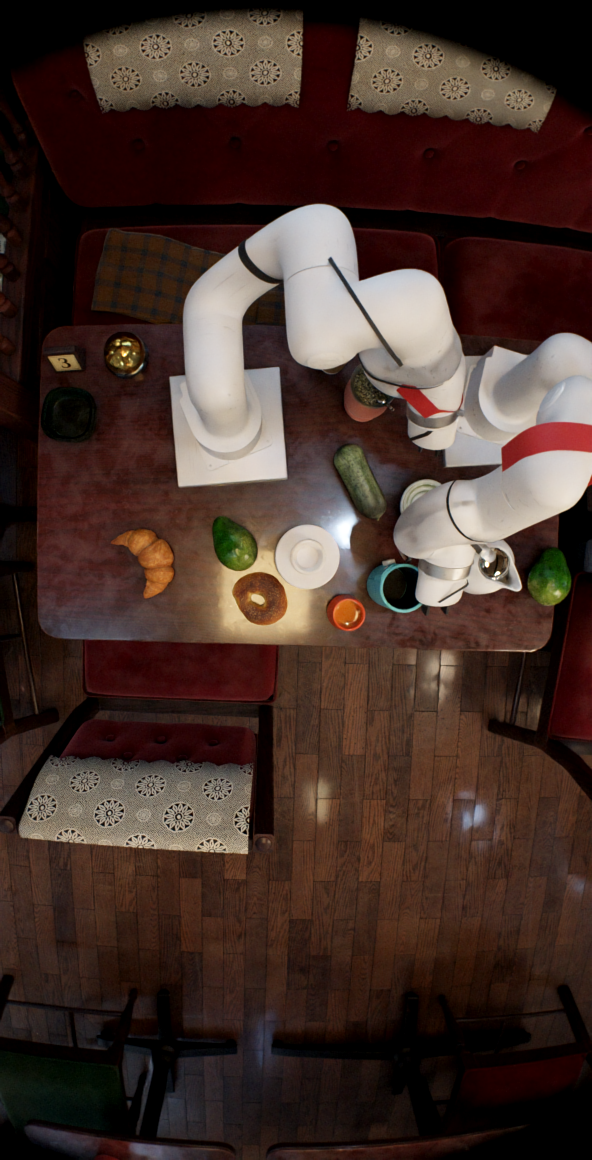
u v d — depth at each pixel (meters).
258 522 0.954
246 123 0.854
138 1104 1.610
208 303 0.635
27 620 1.621
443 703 1.626
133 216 1.178
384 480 0.945
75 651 1.627
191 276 1.115
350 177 0.976
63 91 0.769
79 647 1.626
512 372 0.768
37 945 1.715
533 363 0.691
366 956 1.701
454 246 1.138
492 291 1.122
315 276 0.490
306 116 0.837
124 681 1.218
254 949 1.703
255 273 0.577
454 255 1.136
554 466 0.495
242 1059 1.744
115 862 1.683
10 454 1.580
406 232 1.129
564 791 1.646
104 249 1.114
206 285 0.620
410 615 0.964
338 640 0.969
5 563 1.408
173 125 0.857
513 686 1.619
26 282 0.957
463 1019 1.593
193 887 1.686
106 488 0.952
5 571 1.406
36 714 1.512
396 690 1.625
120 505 0.954
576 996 1.712
